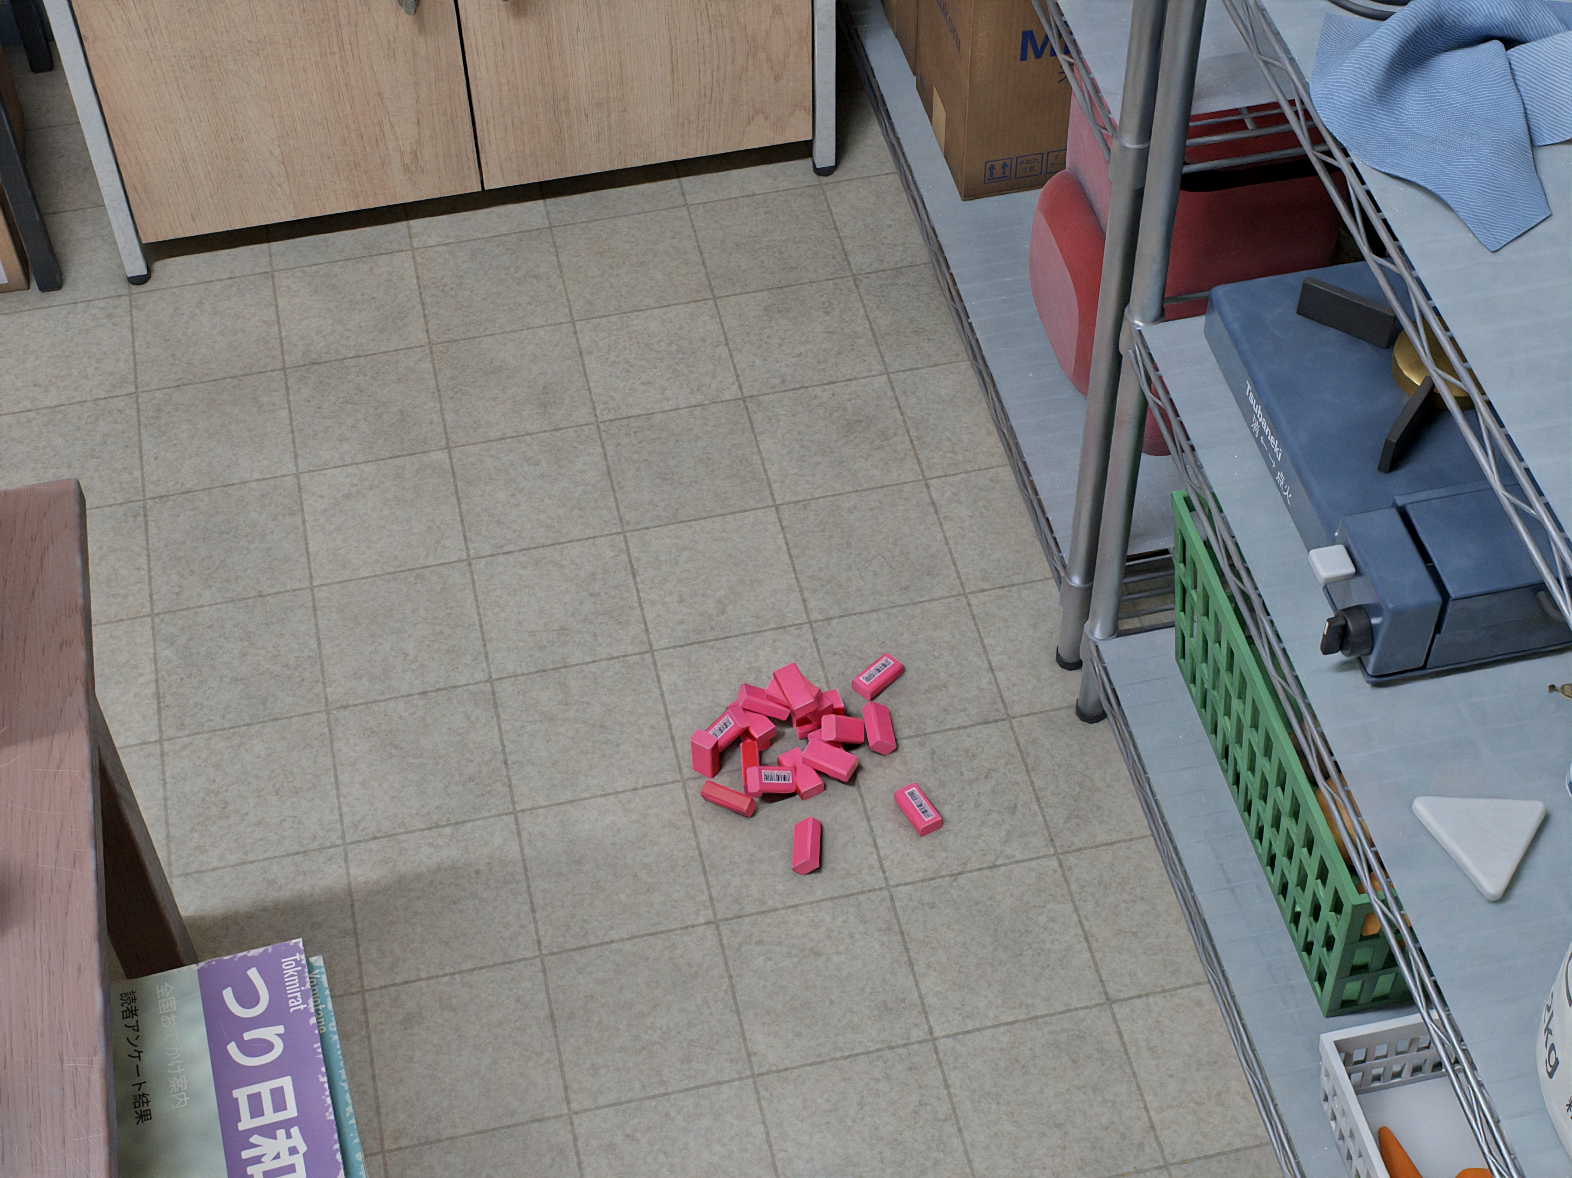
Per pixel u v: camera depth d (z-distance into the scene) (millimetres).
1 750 1328
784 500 2378
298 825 2139
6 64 2708
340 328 2543
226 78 2421
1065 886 2087
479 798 2155
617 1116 1953
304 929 2070
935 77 2493
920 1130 1941
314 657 2260
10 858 1282
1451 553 1546
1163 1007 2010
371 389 2485
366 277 2593
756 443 2428
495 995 2026
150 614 2297
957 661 2247
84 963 1240
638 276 2588
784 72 2570
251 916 2079
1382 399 1676
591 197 2671
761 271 2590
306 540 2354
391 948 2057
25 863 1280
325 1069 1441
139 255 2561
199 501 2389
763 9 2502
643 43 2501
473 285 2582
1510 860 1487
